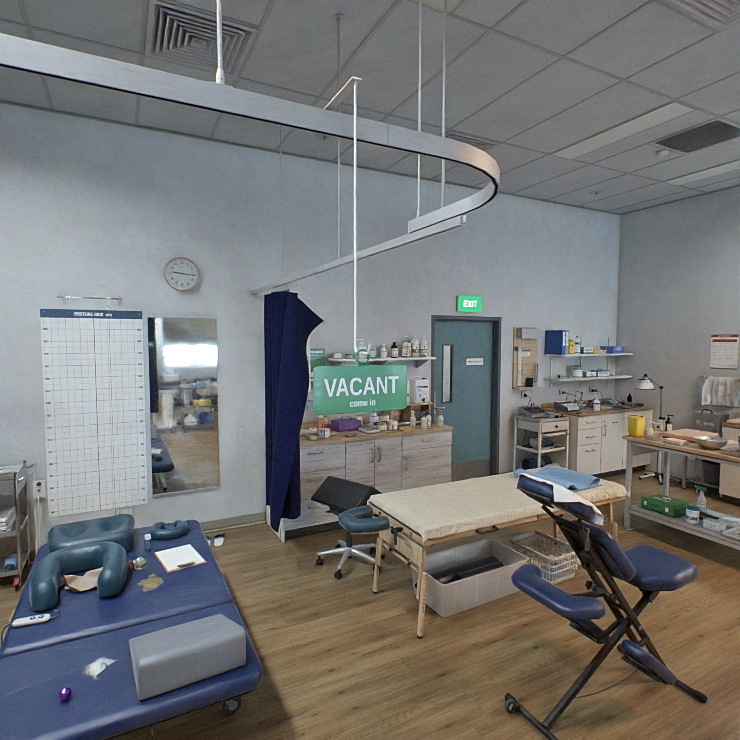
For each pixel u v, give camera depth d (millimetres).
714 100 3642
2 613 3197
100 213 3999
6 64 743
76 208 3920
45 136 3798
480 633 2984
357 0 2571
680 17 2703
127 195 4082
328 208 4914
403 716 2328
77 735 1656
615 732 2234
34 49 757
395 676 2603
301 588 3520
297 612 3212
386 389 903
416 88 3472
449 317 5676
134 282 4143
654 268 6544
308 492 4372
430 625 3067
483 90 3499
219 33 883
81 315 3973
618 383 7065
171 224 4251
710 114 3861
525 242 6161
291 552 4114
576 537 2343
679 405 6302
